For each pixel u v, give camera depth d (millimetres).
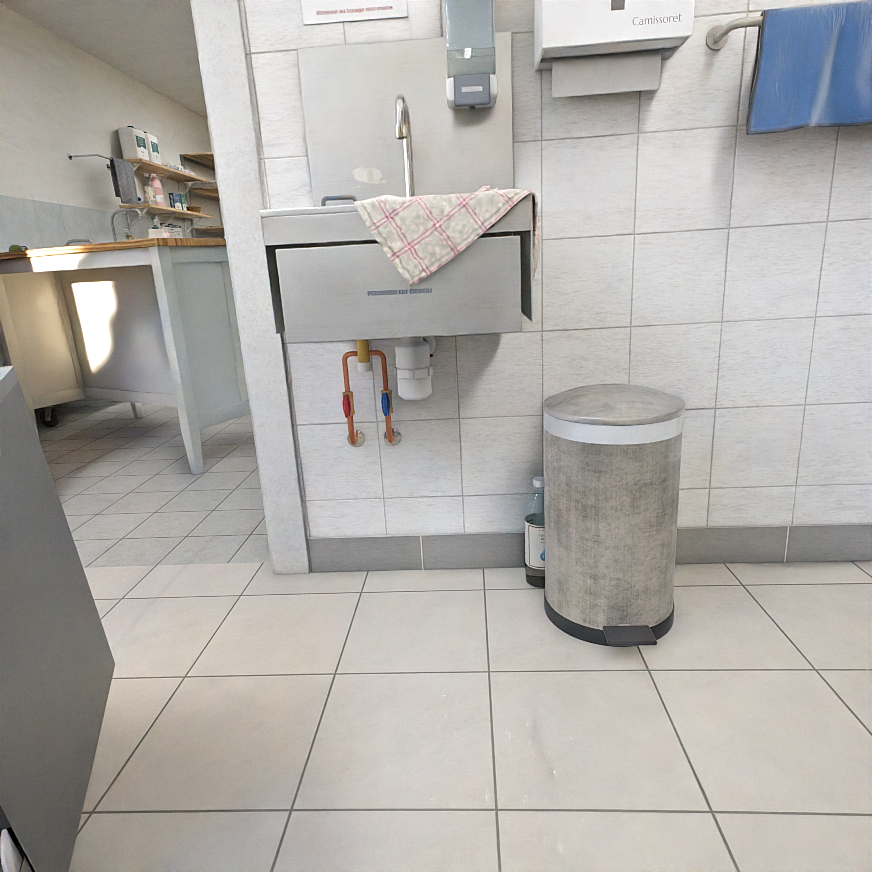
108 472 2504
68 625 884
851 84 1142
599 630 1214
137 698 1144
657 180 1288
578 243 1329
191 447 2366
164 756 1003
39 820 727
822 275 1323
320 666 1203
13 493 760
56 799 779
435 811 873
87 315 2978
